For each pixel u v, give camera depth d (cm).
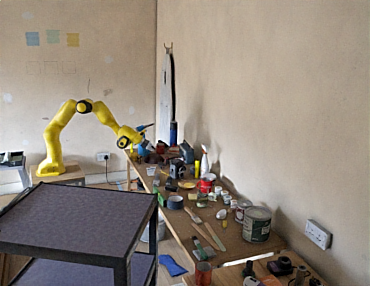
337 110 158.4
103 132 417.4
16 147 386.3
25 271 180.4
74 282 174.8
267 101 209.4
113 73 399.8
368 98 142.0
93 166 426.2
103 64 392.5
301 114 181.8
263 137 216.8
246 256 189.7
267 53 205.0
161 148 321.9
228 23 244.9
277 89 199.1
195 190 257.9
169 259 297.4
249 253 189.8
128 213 167.3
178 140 363.8
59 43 369.0
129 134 265.1
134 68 406.7
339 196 161.7
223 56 256.2
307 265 182.2
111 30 384.1
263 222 193.6
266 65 207.0
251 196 236.3
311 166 178.1
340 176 160.1
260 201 226.2
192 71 313.1
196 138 317.9
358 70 145.4
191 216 220.9
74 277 178.2
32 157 396.1
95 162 425.5
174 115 368.8
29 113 380.1
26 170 380.0
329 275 171.9
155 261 194.3
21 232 148.2
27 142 389.0
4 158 348.4
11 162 345.9
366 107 143.4
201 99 300.0
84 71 387.5
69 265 186.8
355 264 155.6
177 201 226.4
